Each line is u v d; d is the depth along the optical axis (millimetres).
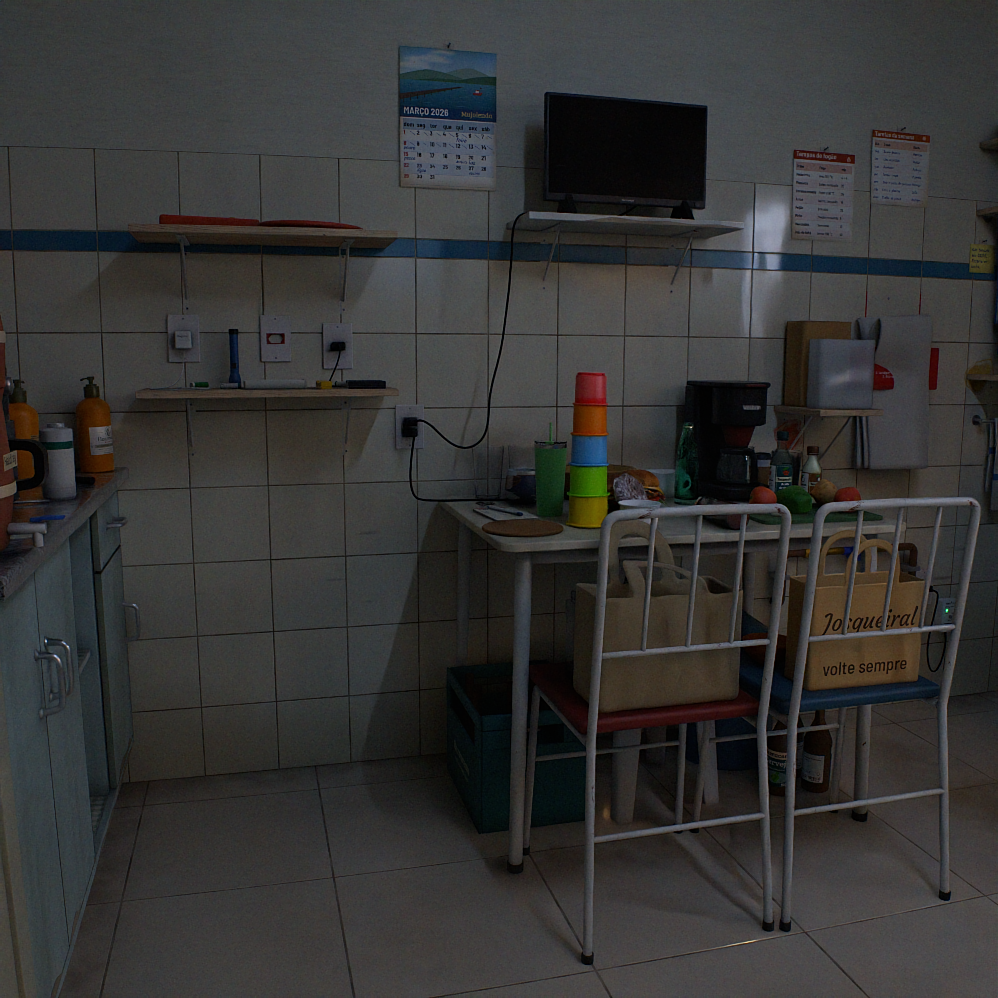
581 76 2525
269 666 2547
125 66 2238
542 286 2582
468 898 1973
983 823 2275
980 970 1708
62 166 2233
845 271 2812
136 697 2468
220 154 2322
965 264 2918
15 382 1979
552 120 2392
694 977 1710
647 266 2650
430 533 2606
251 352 2413
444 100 2437
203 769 2542
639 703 1809
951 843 2182
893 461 2828
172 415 2387
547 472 2230
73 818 1653
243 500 2464
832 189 2758
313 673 2581
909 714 3003
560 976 1717
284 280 2407
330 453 2503
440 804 2400
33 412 1989
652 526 1656
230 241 2294
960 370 2971
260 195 2362
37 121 2207
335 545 2543
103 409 2247
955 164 2860
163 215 2189
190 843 2186
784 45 2660
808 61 2686
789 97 2687
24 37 2170
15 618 1326
